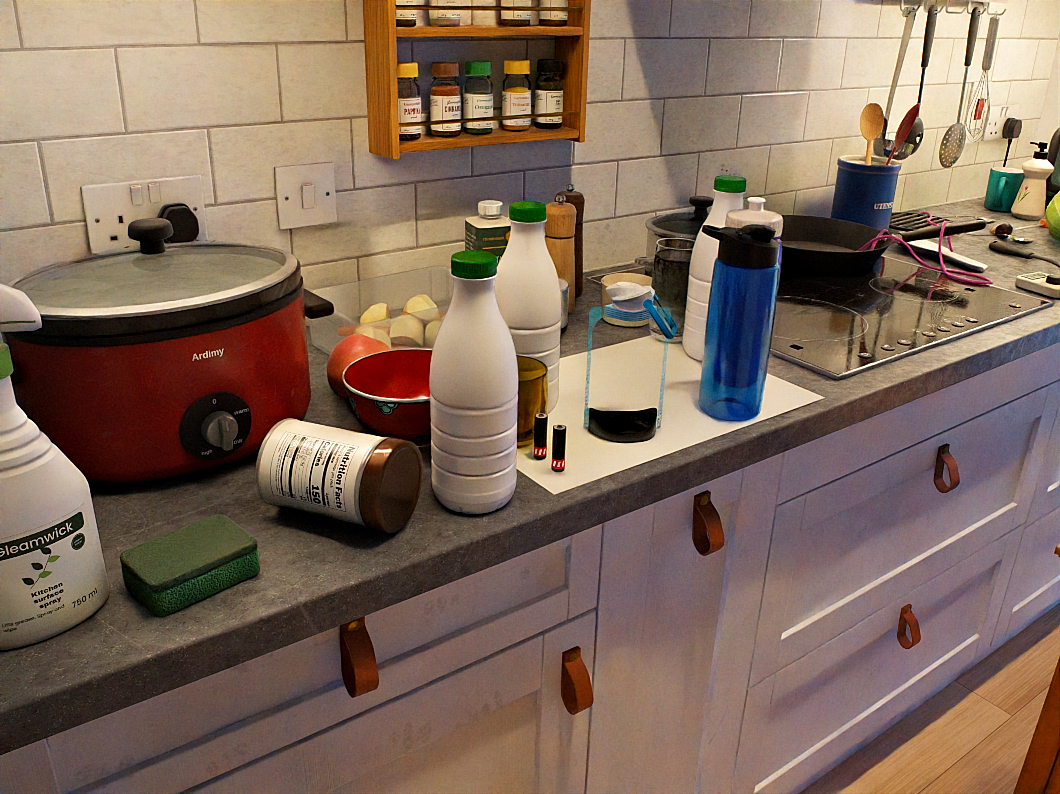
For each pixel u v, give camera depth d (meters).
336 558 0.797
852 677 1.532
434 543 0.823
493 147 1.423
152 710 0.745
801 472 1.195
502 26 1.315
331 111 1.249
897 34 1.922
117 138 1.100
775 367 1.230
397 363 1.064
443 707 0.939
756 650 1.286
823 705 1.502
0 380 0.619
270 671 0.803
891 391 1.187
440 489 0.864
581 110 1.410
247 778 0.817
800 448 1.174
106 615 0.716
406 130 1.269
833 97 1.867
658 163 1.640
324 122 1.248
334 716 0.854
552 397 1.058
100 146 1.091
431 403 0.843
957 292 1.548
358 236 1.338
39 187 1.067
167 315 0.831
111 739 0.731
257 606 0.732
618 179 1.597
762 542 1.197
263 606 0.733
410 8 1.193
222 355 0.873
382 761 0.913
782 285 1.558
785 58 1.744
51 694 0.636
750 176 1.797
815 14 1.752
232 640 0.711
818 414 1.101
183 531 0.772
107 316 0.811
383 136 1.255
